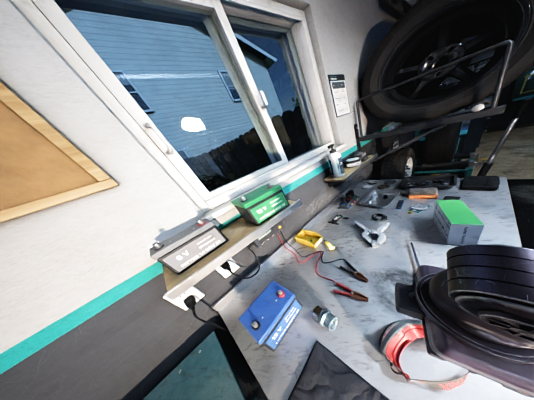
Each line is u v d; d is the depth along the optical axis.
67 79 0.282
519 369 0.101
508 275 0.080
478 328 0.106
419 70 0.810
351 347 0.351
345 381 0.307
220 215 0.506
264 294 0.448
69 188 0.293
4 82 0.245
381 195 0.894
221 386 0.356
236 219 0.546
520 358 0.099
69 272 0.316
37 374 0.308
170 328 0.456
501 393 0.247
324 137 0.929
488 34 0.646
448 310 0.115
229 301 0.557
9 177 0.252
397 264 0.493
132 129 0.367
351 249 0.606
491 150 2.423
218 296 0.543
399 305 0.156
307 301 0.475
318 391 0.306
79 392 0.350
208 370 0.391
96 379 0.366
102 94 0.330
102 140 0.319
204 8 0.439
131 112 0.368
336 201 0.961
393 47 0.749
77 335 0.336
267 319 0.382
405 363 0.305
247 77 0.539
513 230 0.478
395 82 0.988
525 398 0.238
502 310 0.076
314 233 0.718
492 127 3.070
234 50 0.498
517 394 0.243
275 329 0.379
